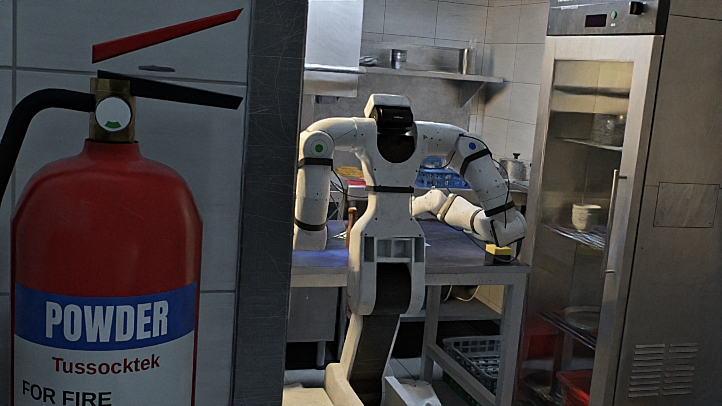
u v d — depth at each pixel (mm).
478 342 3825
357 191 3668
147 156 732
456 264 2794
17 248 588
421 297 2348
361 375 2531
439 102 4467
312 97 4190
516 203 3927
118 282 577
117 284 577
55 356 582
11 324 608
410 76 4388
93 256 568
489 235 2400
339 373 2545
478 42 4472
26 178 705
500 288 4330
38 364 587
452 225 2608
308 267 2601
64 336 578
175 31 615
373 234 2322
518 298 2879
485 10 4449
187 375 639
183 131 738
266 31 732
